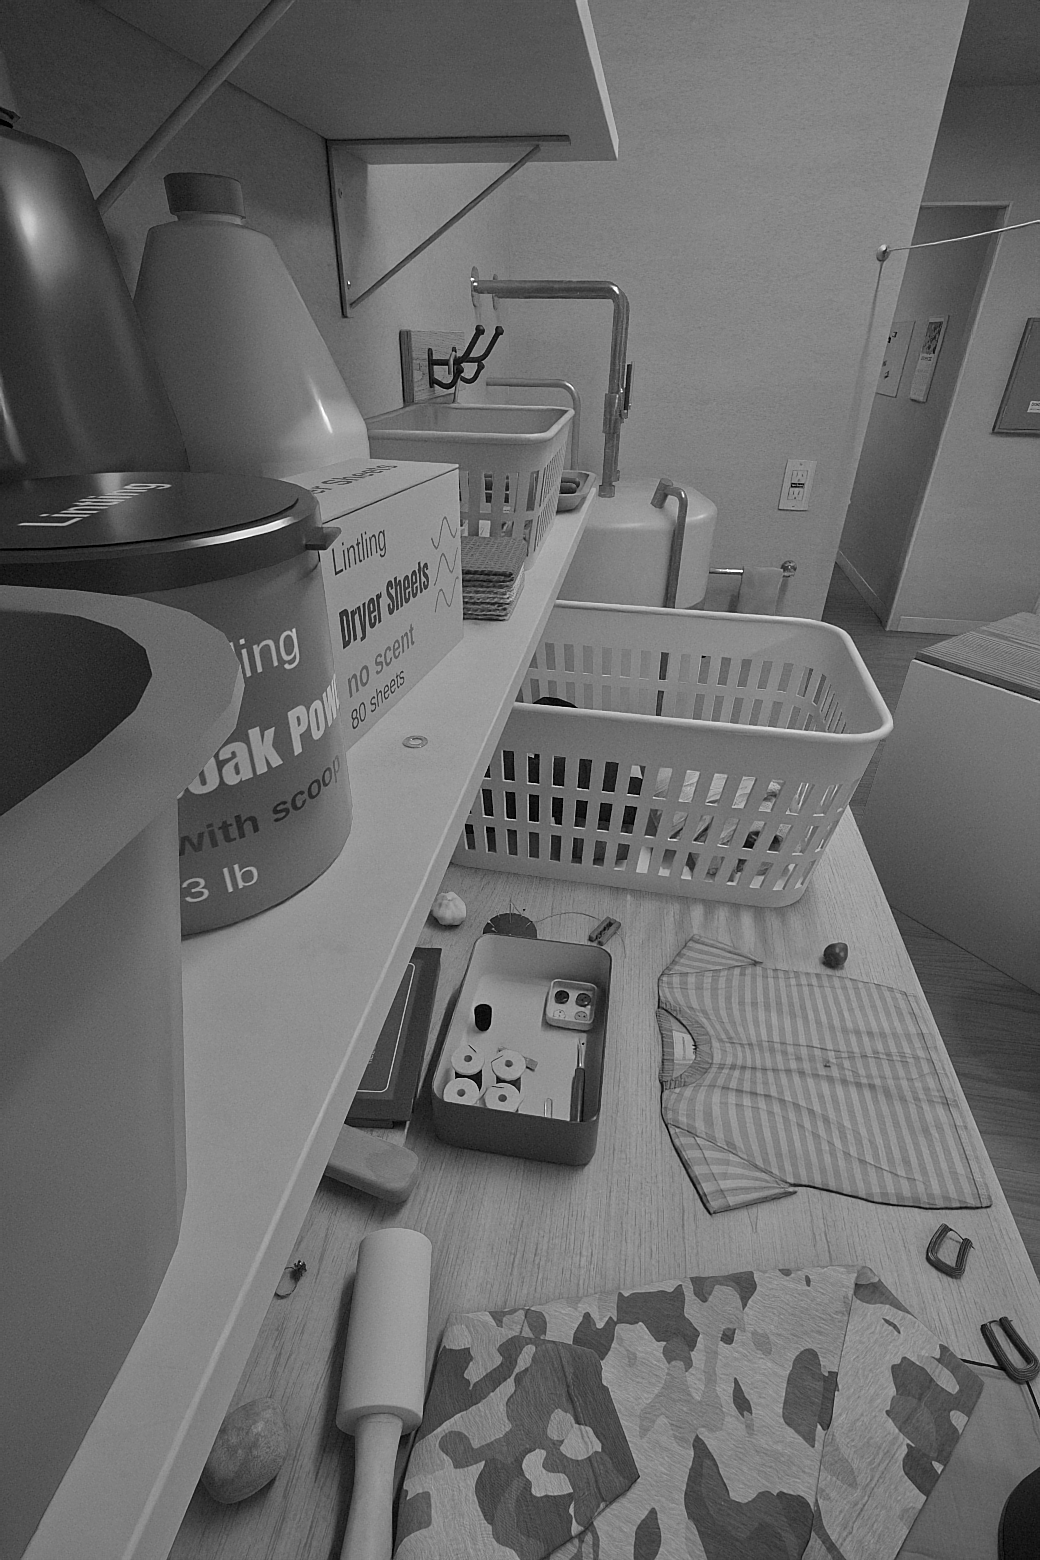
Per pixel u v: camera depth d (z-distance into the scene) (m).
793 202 1.521
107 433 0.338
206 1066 0.207
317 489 0.364
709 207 1.547
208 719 0.104
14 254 0.291
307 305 0.742
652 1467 0.439
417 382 1.046
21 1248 0.101
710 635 1.057
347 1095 0.213
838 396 1.684
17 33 0.396
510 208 1.602
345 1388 0.444
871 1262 0.547
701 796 0.804
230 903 0.249
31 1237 0.103
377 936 0.252
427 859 0.289
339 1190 0.588
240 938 0.250
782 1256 0.550
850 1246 0.557
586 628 1.087
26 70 0.403
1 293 0.286
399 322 1.005
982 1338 0.507
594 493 0.969
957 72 3.033
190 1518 0.425
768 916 0.872
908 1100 0.657
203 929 0.250
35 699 0.151
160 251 0.419
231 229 0.417
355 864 0.286
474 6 0.435
